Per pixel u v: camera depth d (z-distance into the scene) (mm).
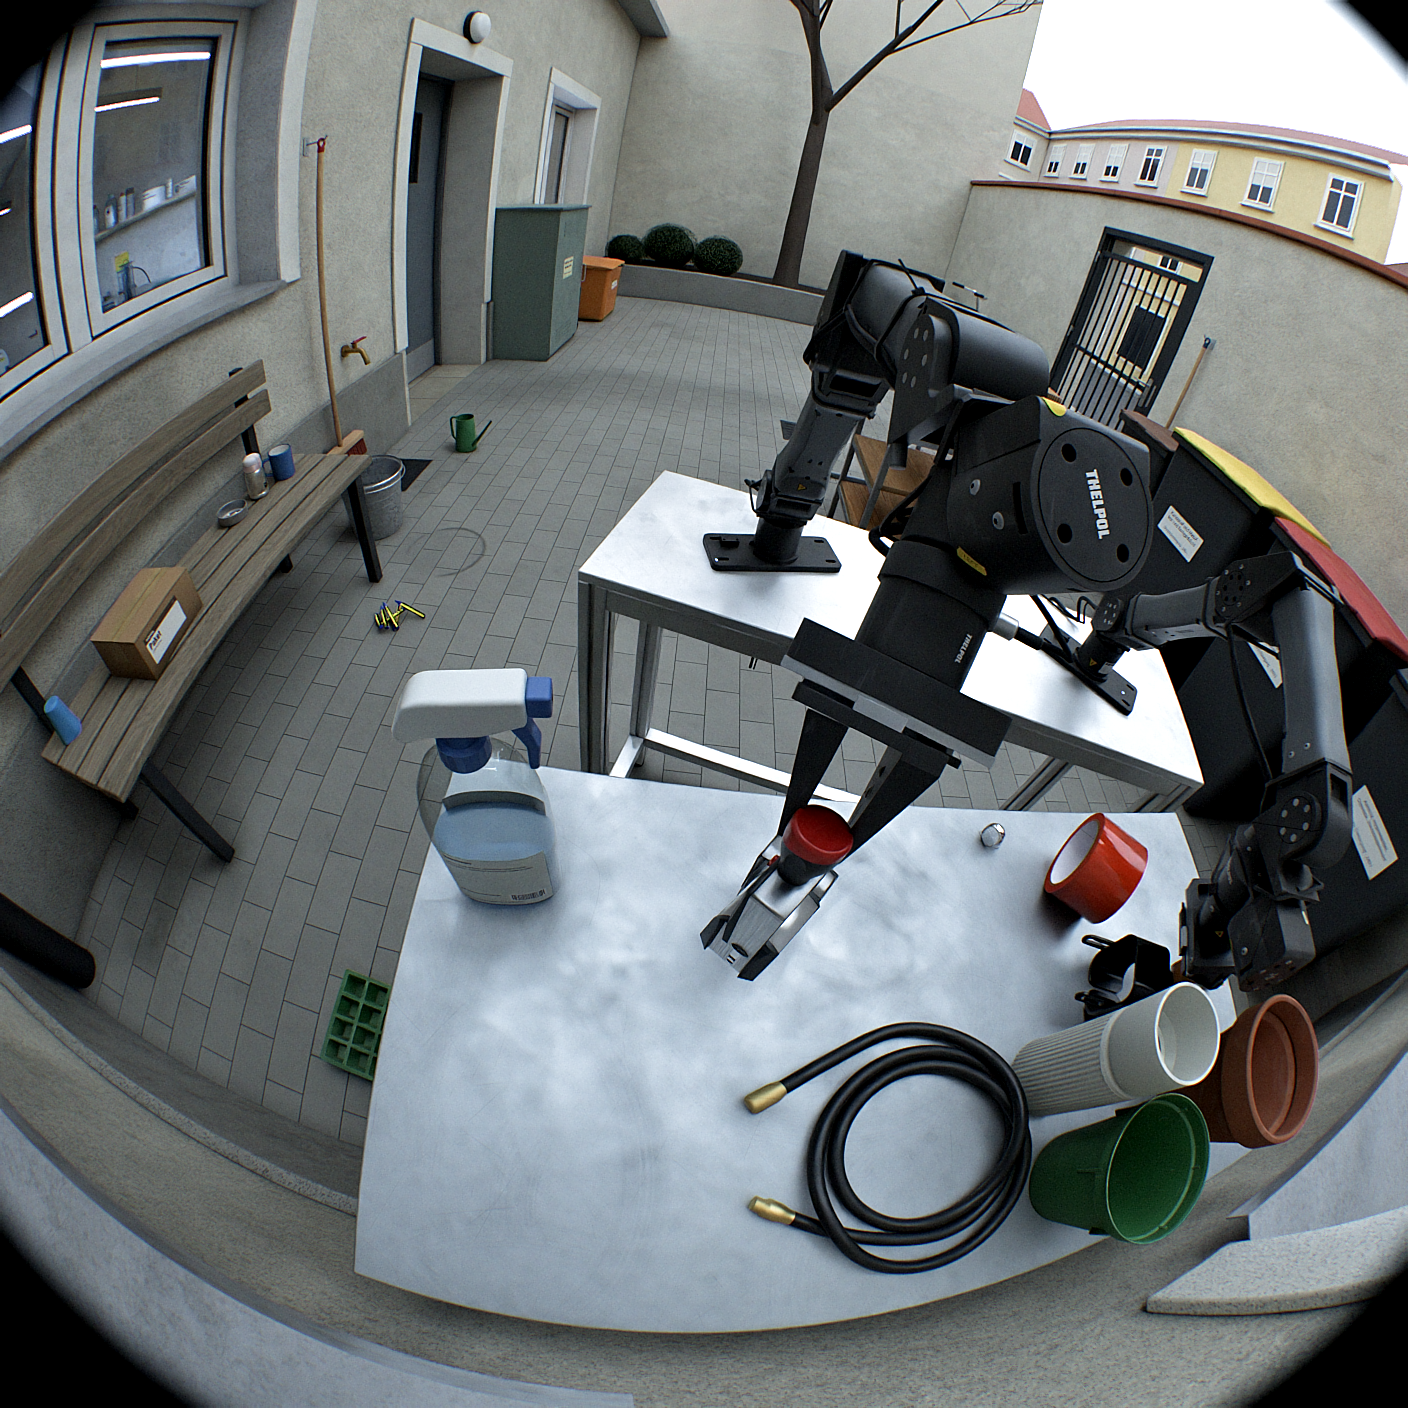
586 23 2417
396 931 1052
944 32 2802
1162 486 1891
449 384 3094
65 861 709
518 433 2683
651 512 825
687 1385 164
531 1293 206
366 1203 224
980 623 236
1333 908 877
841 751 1631
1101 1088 271
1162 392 2648
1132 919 491
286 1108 691
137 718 763
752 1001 407
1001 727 220
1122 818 591
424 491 2209
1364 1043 446
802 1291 232
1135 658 812
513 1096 320
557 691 1607
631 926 437
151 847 956
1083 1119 334
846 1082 358
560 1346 205
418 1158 265
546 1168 285
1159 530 1930
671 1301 220
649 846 491
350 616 1655
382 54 1002
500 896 403
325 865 1106
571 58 2566
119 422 808
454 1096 308
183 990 764
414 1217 229
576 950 413
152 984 732
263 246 1132
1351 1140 155
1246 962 262
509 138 2409
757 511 717
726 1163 310
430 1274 196
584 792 516
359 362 1968
